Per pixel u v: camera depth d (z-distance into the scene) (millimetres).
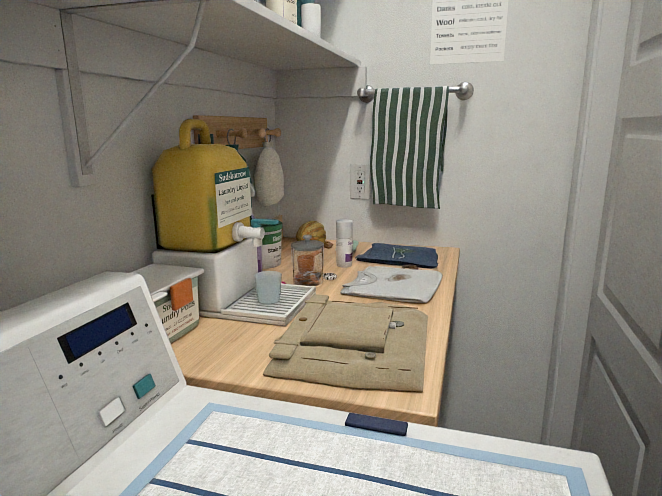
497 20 1338
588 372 1345
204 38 989
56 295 605
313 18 1184
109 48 844
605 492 502
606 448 1135
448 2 1363
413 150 1405
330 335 781
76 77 775
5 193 692
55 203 776
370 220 1590
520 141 1398
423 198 1445
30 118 723
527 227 1451
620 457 1035
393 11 1412
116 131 771
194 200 925
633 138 1088
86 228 842
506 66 1361
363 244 1575
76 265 826
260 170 1394
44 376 517
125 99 915
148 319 679
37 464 486
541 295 1488
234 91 1287
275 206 1652
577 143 1307
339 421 628
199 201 923
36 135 735
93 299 604
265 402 673
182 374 718
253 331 909
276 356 739
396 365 714
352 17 1450
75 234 820
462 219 1502
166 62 1000
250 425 611
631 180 1083
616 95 1224
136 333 652
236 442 578
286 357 735
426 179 1429
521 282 1496
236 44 1063
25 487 470
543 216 1430
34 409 498
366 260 1364
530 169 1408
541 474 520
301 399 696
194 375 749
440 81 1422
